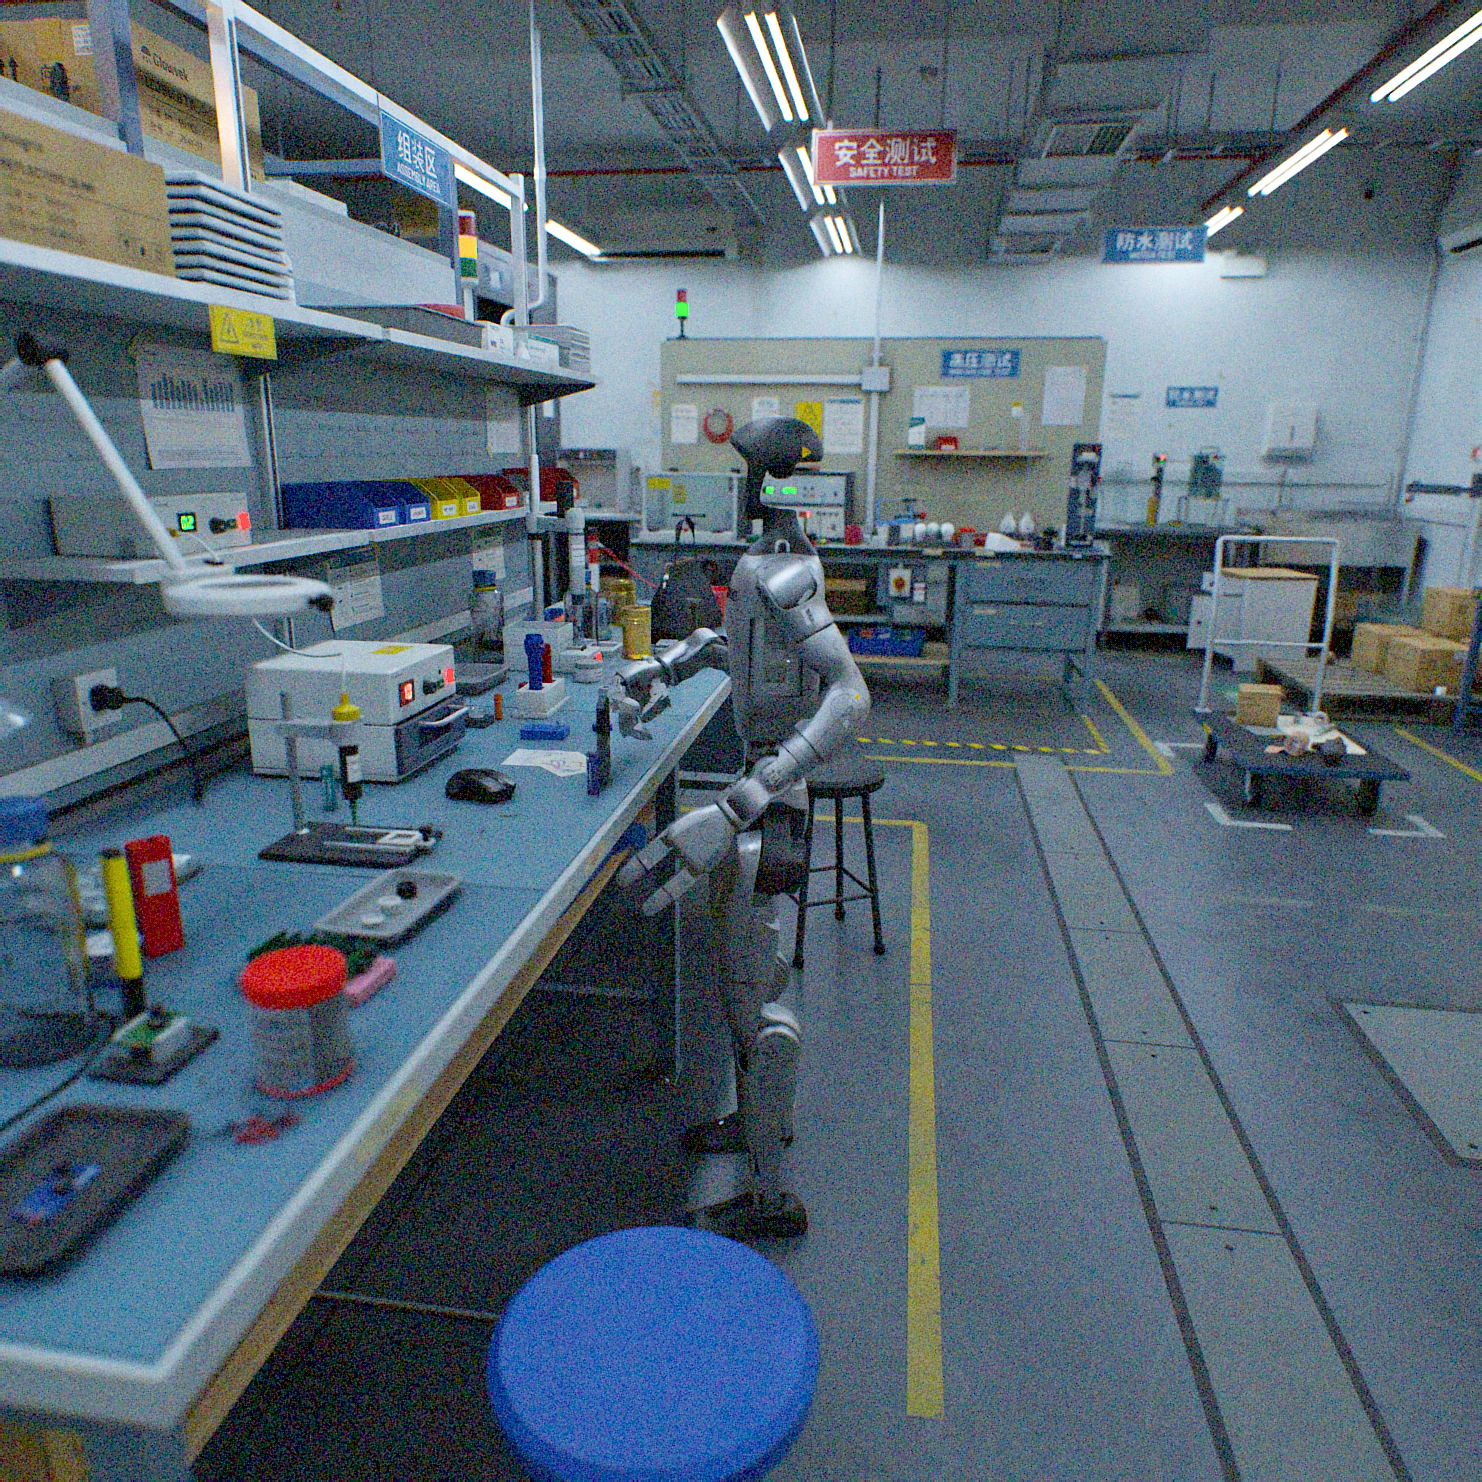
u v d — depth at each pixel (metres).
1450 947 2.923
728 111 6.618
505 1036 2.428
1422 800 4.164
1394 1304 1.692
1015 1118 2.152
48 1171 0.759
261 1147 0.793
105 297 1.300
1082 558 5.281
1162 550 7.714
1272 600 6.445
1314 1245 1.816
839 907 3.044
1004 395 5.820
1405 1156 2.050
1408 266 7.028
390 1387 1.522
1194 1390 1.533
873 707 5.531
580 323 7.933
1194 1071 2.320
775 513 1.621
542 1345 0.983
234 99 1.711
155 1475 0.662
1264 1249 1.804
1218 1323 1.649
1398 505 6.968
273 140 7.375
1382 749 4.878
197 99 2.005
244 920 1.169
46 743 1.427
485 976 1.059
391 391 2.311
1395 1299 1.702
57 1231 0.701
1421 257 7.004
